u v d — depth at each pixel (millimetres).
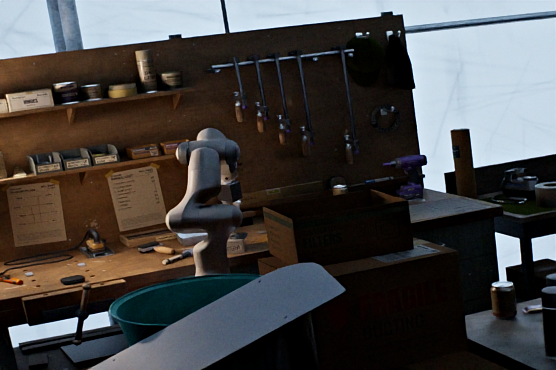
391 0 5052
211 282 2321
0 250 4192
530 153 5507
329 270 2471
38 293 3633
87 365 3888
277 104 4517
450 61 5231
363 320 2458
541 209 4512
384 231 2552
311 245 2497
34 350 4118
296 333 1915
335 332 2435
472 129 5347
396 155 4774
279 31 4460
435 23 5033
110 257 4077
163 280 3794
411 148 4796
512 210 4555
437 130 5273
